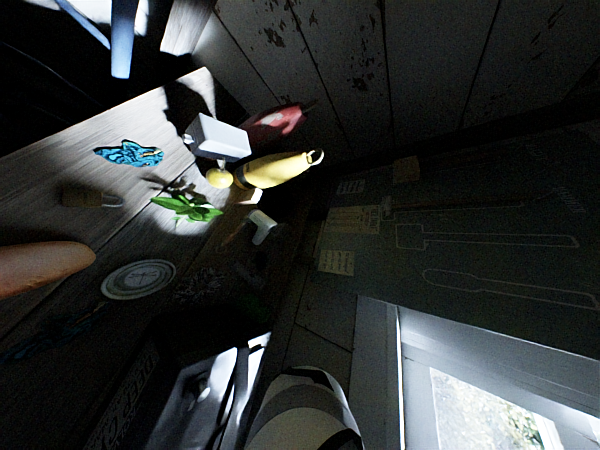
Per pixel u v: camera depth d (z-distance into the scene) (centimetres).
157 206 31.3
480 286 27.7
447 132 54.5
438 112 48.8
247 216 46.3
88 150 24.7
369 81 44.5
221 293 40.9
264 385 44.2
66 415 21.8
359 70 42.5
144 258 29.2
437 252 34.1
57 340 21.3
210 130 28.5
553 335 21.4
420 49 36.5
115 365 25.6
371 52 38.6
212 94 42.2
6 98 53.8
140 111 30.1
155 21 40.3
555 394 23.6
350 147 69.7
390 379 29.7
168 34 37.3
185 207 30.4
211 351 22.1
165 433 16.8
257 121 36.7
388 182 53.4
